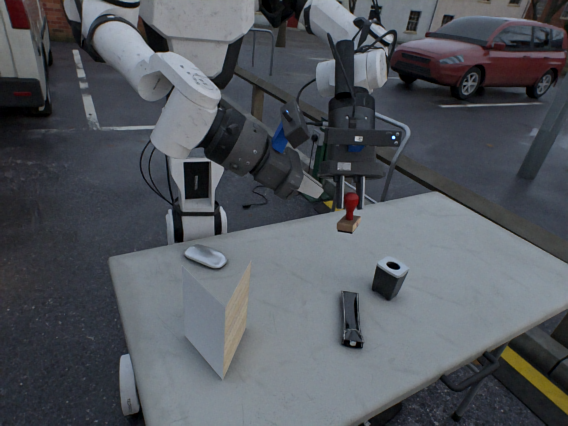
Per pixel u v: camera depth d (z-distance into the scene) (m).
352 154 0.663
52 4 7.439
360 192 0.671
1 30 2.797
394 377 0.690
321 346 0.732
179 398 0.608
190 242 0.982
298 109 0.579
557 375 1.621
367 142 0.598
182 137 0.546
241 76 4.609
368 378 0.681
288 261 0.958
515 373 1.604
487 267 1.036
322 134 2.621
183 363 0.665
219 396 0.619
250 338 0.730
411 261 1.020
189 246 0.966
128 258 0.898
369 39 0.853
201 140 0.552
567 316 1.696
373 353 0.732
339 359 0.710
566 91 3.375
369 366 0.704
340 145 0.663
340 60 0.591
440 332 0.802
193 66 0.560
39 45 3.398
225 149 0.549
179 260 0.912
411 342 0.768
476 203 2.031
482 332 0.816
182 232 1.186
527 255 1.115
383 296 0.882
